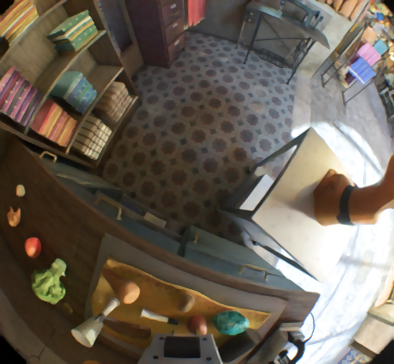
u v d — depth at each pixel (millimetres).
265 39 1260
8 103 241
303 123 1373
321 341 809
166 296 321
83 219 363
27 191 366
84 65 776
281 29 1087
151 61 1404
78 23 350
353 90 1606
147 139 1295
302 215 416
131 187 1217
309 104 1435
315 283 1059
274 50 1436
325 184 427
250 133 1325
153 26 911
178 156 1272
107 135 1135
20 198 358
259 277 448
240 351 221
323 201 384
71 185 481
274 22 1040
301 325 286
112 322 278
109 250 343
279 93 1434
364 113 1515
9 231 320
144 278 328
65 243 344
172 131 1312
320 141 467
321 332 869
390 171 134
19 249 312
